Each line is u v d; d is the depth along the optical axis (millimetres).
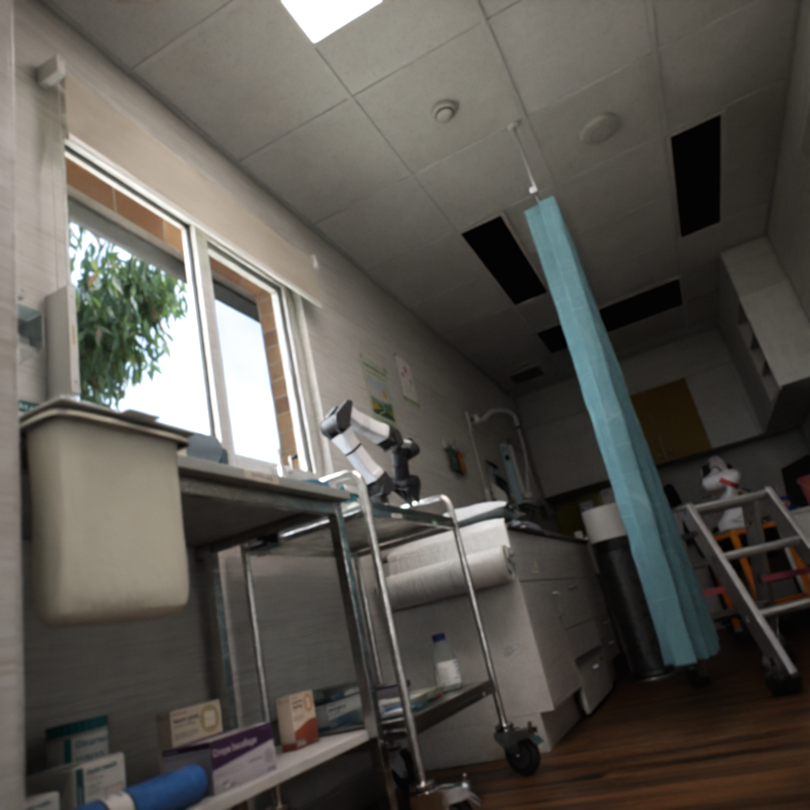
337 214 3361
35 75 1912
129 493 902
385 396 3552
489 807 1807
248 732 1211
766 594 3002
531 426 6662
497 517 2828
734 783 1527
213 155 2725
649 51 2806
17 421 775
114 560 841
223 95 2538
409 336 4309
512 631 2483
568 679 2680
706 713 2354
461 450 4437
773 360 4401
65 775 995
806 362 4315
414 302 4429
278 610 2090
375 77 2618
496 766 2297
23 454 913
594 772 1913
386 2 2306
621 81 2934
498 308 4794
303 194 3172
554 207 2723
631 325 5672
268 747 1242
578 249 4249
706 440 5937
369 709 1519
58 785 995
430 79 2688
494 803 1835
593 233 4103
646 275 4824
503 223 3757
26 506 1186
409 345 4244
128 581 850
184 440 1017
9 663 666
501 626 2504
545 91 2891
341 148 2941
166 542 934
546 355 5877
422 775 1552
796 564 4074
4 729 640
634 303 5216
